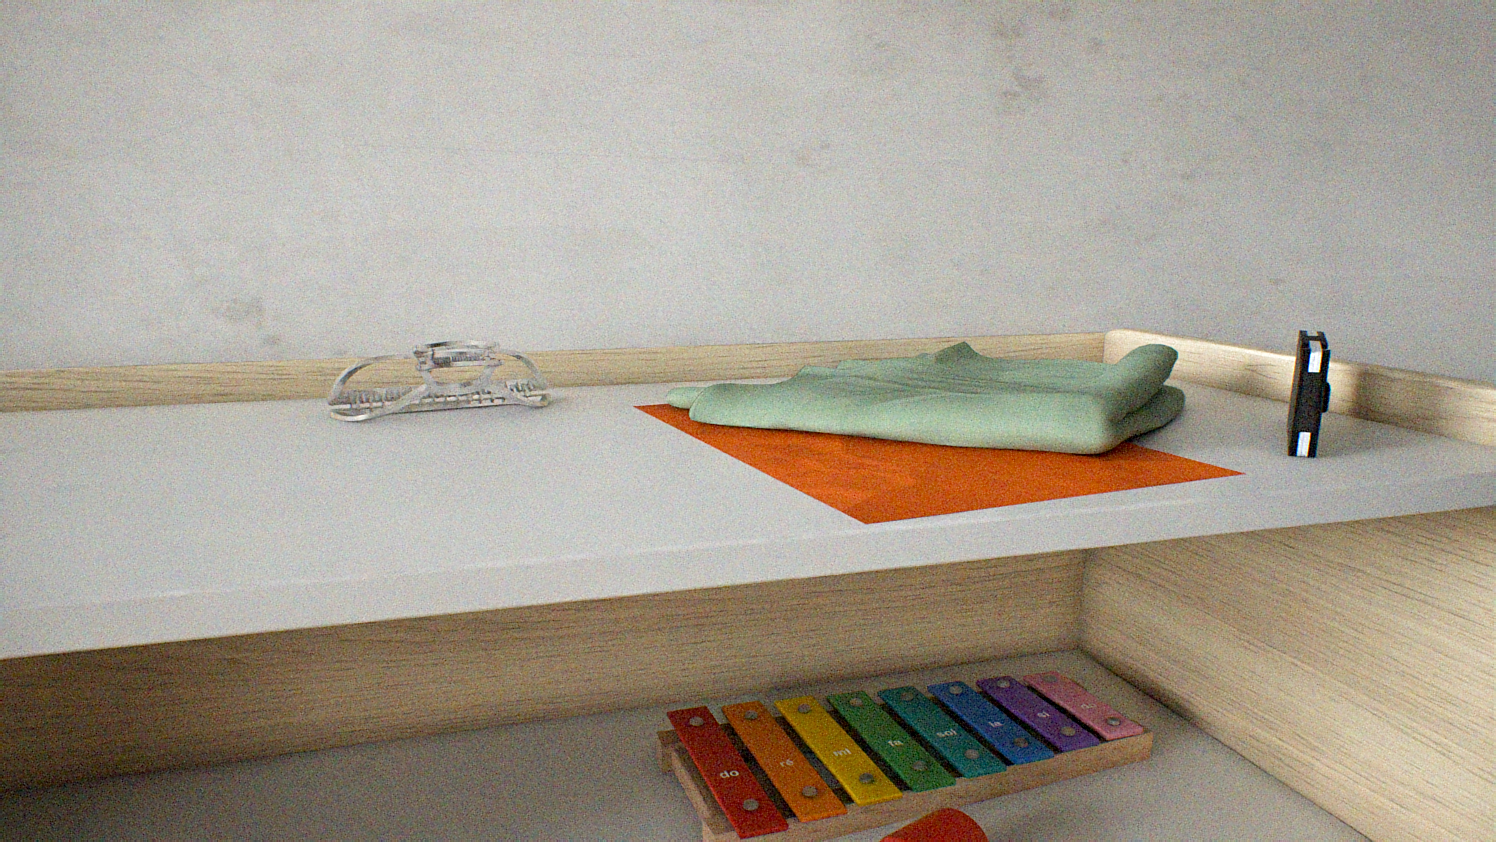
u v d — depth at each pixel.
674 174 0.624
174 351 0.569
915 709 0.624
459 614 0.631
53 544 0.316
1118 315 0.739
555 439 0.468
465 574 0.299
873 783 0.541
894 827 0.546
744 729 0.599
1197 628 0.648
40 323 0.547
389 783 0.588
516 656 0.648
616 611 0.660
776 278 0.658
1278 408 0.548
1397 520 0.506
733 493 0.377
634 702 0.679
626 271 0.630
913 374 0.573
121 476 0.400
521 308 0.617
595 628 0.659
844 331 0.681
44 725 0.577
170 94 0.539
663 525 0.338
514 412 0.533
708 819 0.520
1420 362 0.832
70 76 0.524
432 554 0.308
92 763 0.590
